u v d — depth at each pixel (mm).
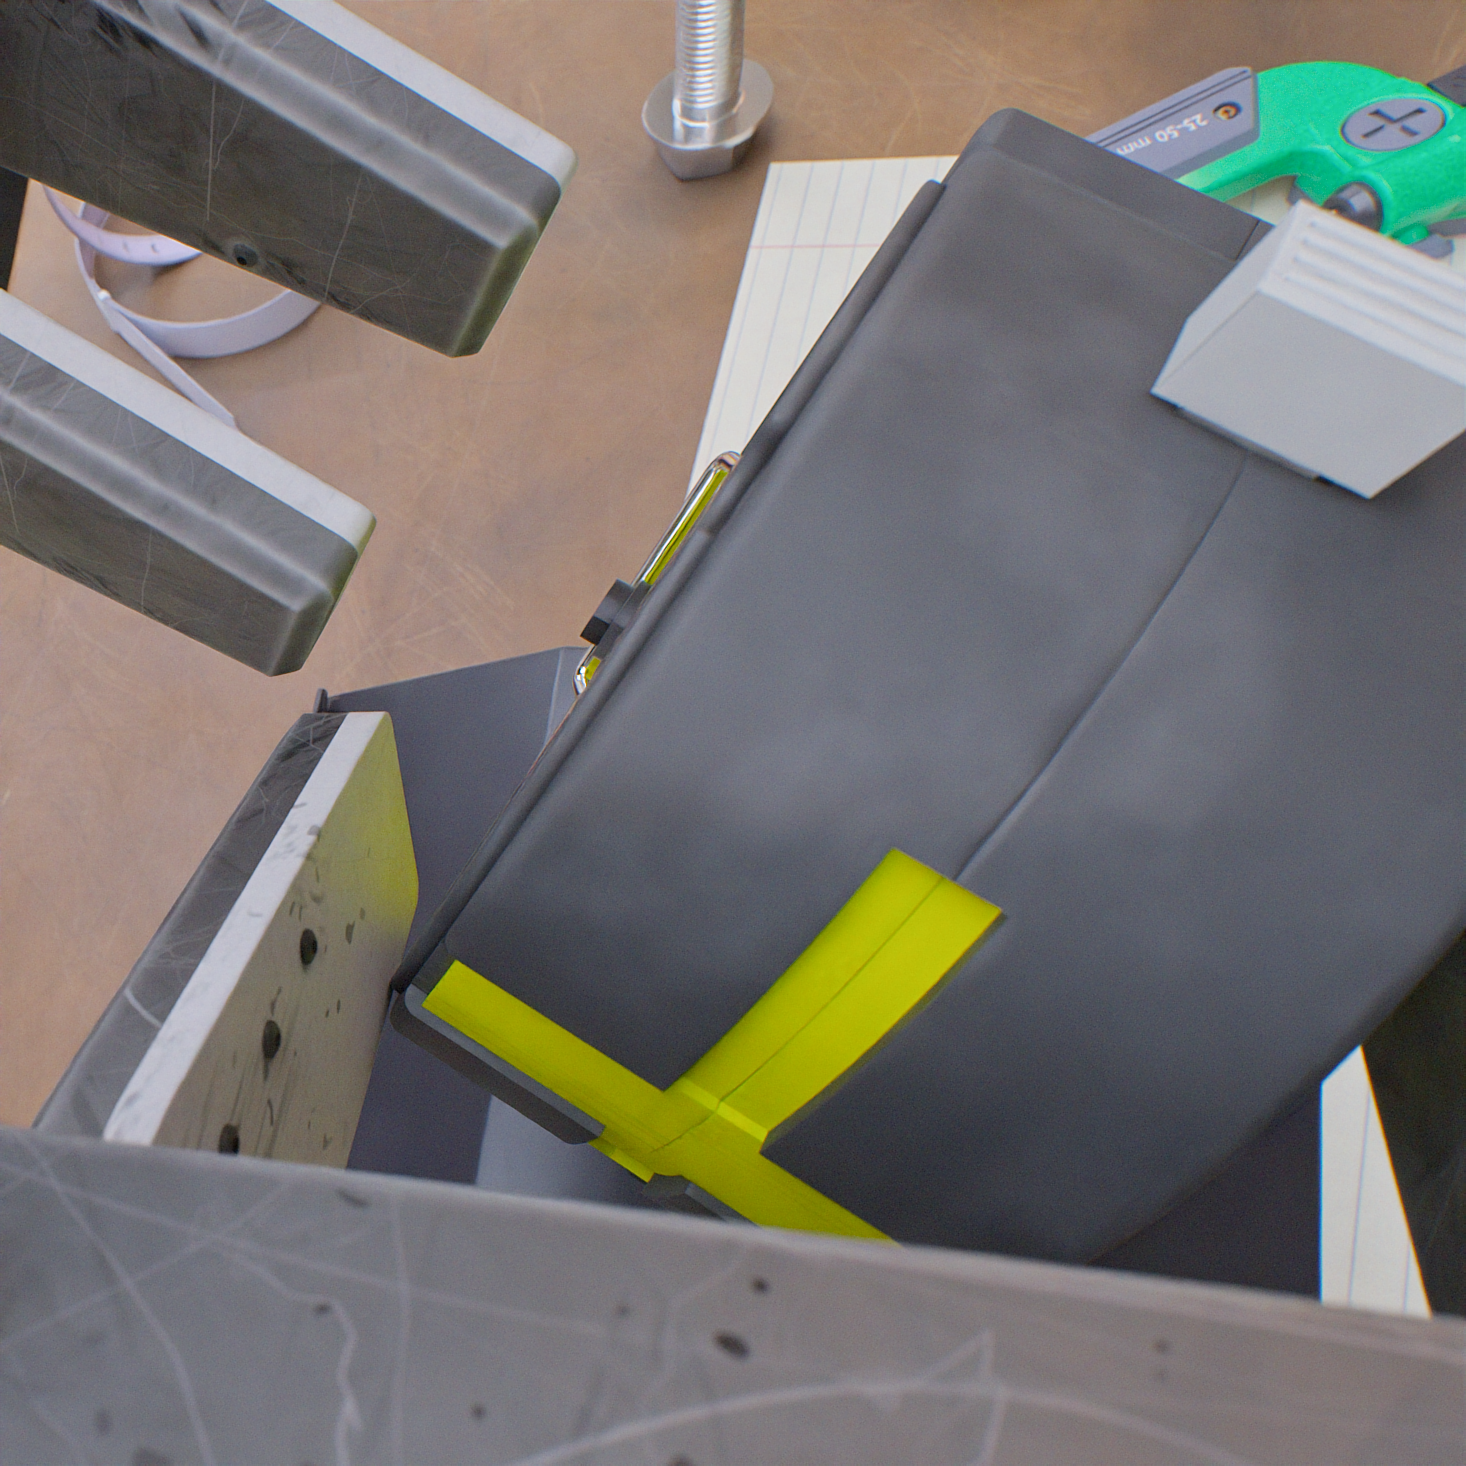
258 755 370
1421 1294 246
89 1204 59
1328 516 75
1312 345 71
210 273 438
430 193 110
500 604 360
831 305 356
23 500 115
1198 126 316
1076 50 358
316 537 105
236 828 103
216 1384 51
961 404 78
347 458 394
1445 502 76
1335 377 71
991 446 78
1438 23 327
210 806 369
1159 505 76
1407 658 73
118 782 383
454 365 392
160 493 104
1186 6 351
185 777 375
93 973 364
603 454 365
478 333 124
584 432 369
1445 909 71
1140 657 75
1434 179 292
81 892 374
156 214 131
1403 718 72
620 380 371
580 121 407
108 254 432
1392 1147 84
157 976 89
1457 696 72
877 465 78
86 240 426
